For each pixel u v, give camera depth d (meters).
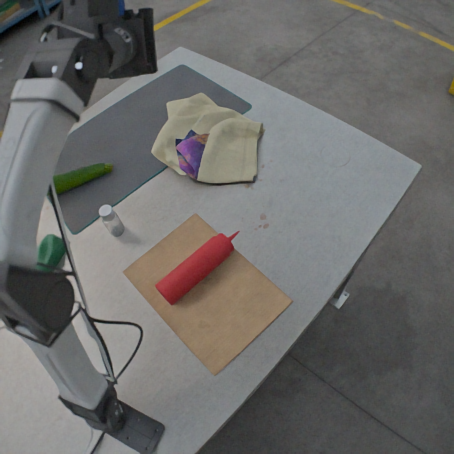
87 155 0.974
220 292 0.741
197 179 0.879
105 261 0.800
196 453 0.589
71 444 0.592
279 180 0.884
